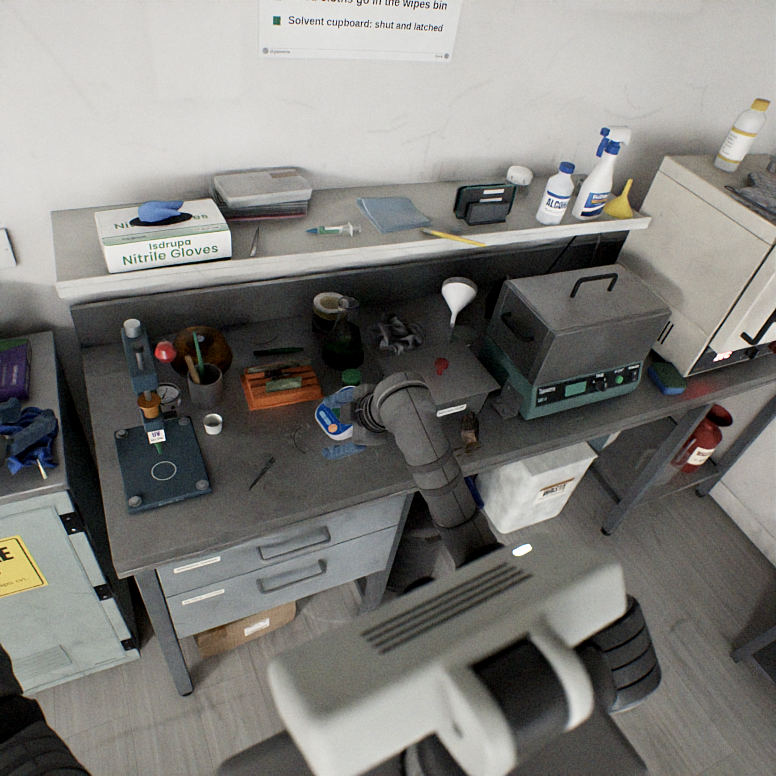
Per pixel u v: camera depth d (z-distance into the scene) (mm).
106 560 1331
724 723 1768
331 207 1272
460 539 929
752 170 1473
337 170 1313
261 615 1664
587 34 1320
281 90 1137
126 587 1647
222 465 1148
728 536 2298
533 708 291
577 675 304
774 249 1243
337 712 279
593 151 1588
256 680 1673
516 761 292
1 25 903
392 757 439
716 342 1426
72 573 1191
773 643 1893
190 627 1262
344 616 1848
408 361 1302
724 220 1333
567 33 1298
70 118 1014
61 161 1057
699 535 2281
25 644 1306
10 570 1102
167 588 1108
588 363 1319
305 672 313
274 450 1192
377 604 1707
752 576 2175
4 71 936
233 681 1661
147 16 957
